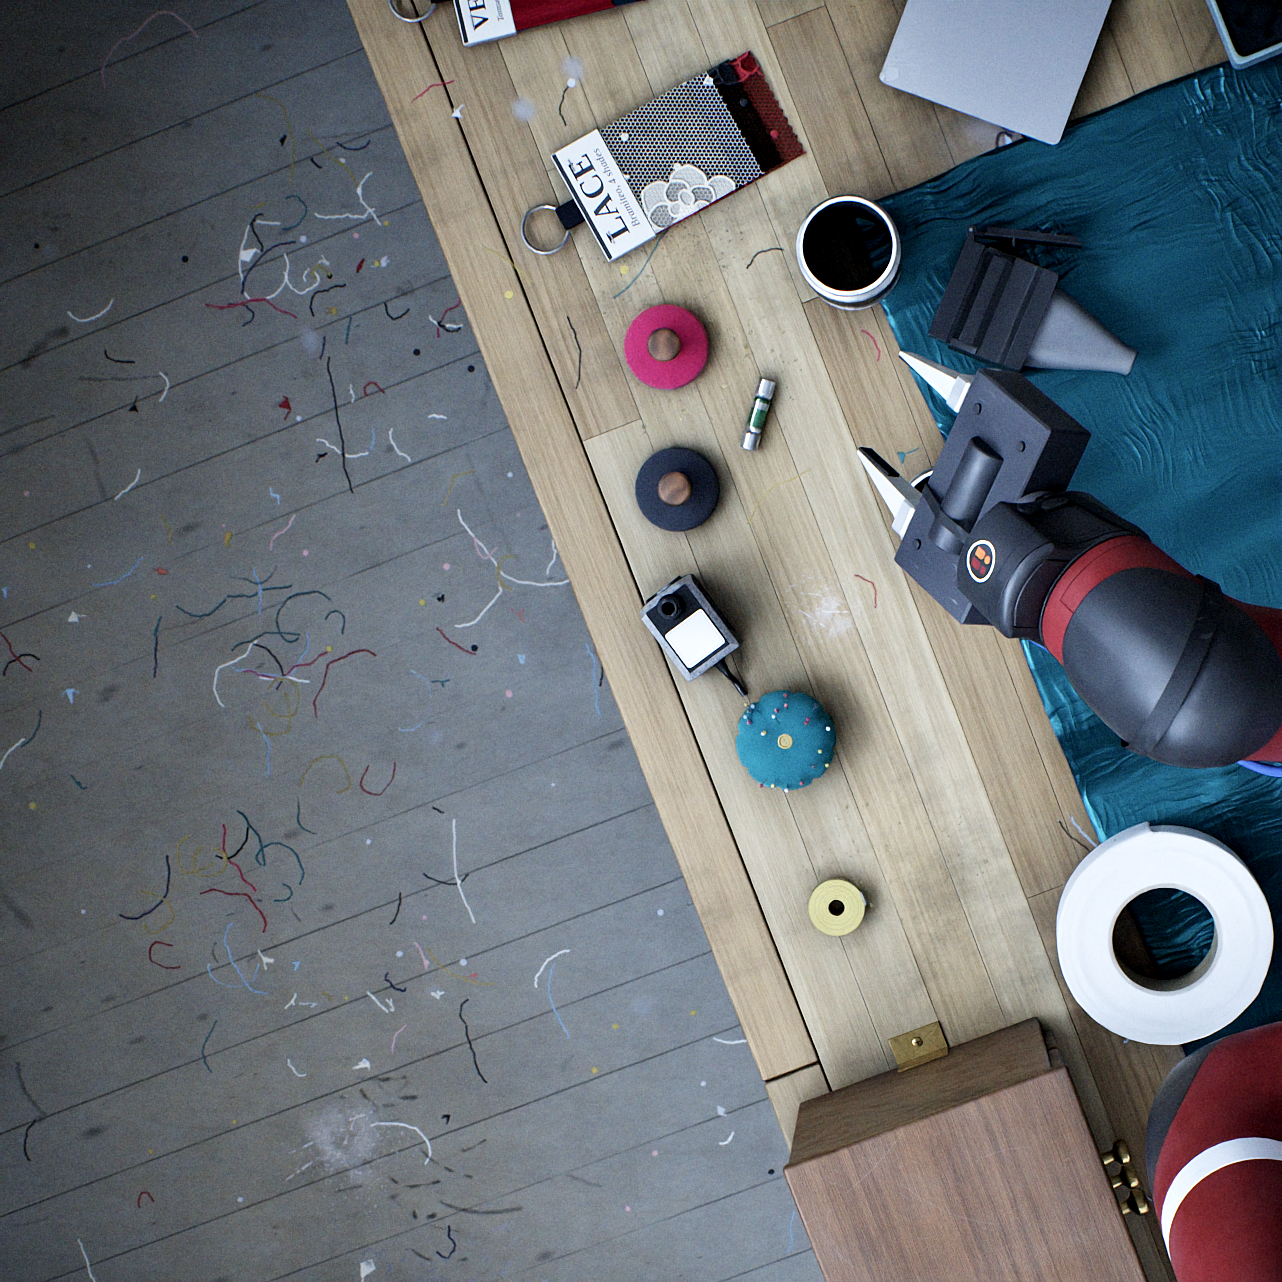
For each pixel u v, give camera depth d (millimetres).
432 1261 3356
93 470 3276
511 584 3269
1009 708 2343
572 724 3283
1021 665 2339
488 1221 3348
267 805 3308
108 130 3235
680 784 2361
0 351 3266
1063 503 1752
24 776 3317
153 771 3309
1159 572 1702
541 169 2313
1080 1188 2100
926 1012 2372
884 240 2307
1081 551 1727
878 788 2354
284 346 3252
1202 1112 1963
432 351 3246
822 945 2370
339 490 3266
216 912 3324
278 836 3311
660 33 2298
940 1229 2108
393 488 3264
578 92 2306
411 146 2316
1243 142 2287
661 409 2330
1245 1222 1819
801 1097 2384
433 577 3272
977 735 2346
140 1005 3339
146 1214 3365
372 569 3274
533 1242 3349
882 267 2309
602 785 3289
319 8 3210
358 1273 3361
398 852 3307
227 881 3319
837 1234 2111
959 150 2298
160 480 3274
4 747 3314
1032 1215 2104
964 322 2269
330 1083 3339
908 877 2361
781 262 2313
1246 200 2291
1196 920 2354
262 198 3235
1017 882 2358
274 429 3262
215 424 3265
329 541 3273
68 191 3244
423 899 3312
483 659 3280
